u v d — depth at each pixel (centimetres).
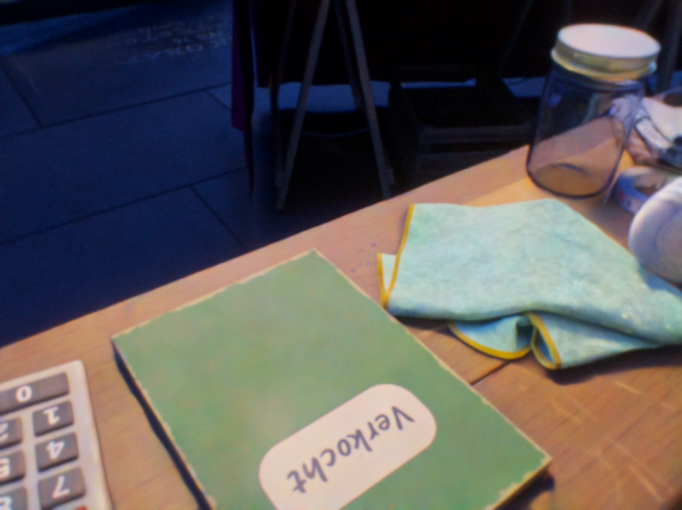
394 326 36.3
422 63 236.8
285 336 35.5
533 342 35.9
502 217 44.3
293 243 44.2
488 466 29.0
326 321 36.5
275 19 219.5
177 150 207.6
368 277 41.3
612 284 36.8
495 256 40.0
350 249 43.7
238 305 37.4
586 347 34.9
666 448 31.2
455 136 173.8
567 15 220.6
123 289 151.3
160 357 34.0
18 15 317.2
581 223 41.2
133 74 258.6
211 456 29.1
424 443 30.0
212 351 34.4
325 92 248.2
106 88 246.6
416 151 178.9
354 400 31.9
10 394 30.9
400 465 29.0
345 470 28.7
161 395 31.9
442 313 37.1
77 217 175.3
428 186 50.7
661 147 51.4
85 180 191.2
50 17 315.6
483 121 218.1
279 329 35.9
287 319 36.6
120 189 187.5
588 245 39.4
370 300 38.1
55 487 26.8
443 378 33.2
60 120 223.3
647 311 35.5
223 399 31.8
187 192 187.0
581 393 33.9
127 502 28.2
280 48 227.6
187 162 201.4
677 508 26.8
